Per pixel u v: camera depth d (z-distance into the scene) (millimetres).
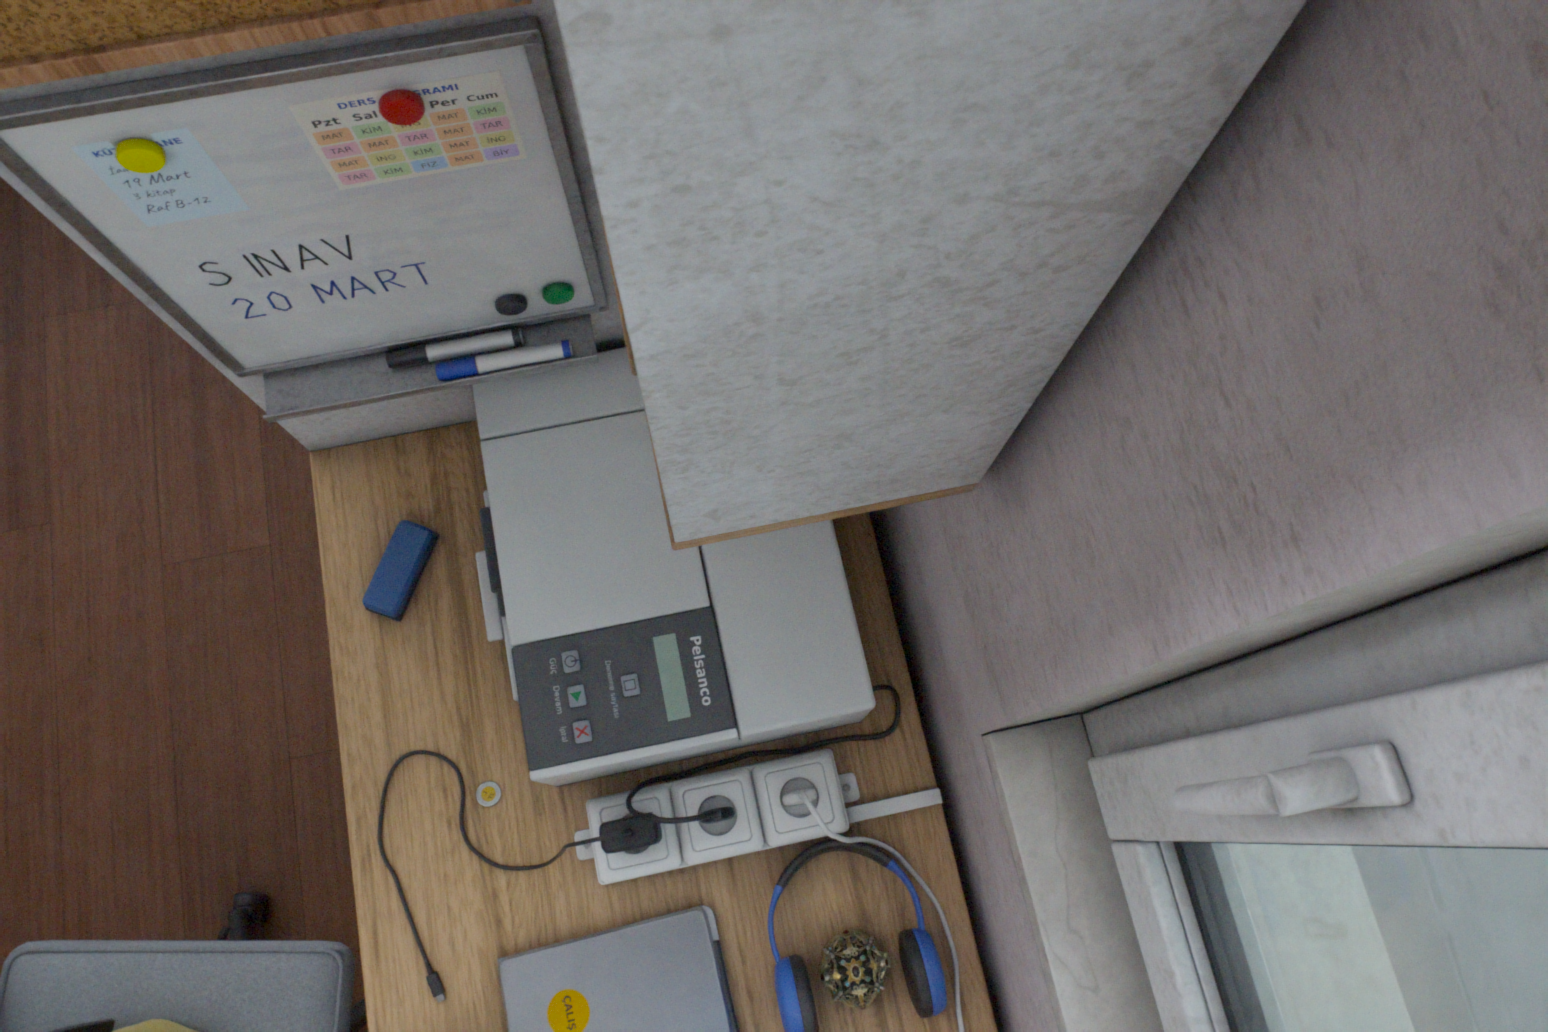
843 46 314
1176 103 378
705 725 1065
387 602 1222
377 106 754
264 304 961
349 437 1285
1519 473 312
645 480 1134
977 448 720
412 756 1201
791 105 335
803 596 1102
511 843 1176
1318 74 364
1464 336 322
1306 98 373
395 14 673
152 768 1918
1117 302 550
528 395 1159
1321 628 608
